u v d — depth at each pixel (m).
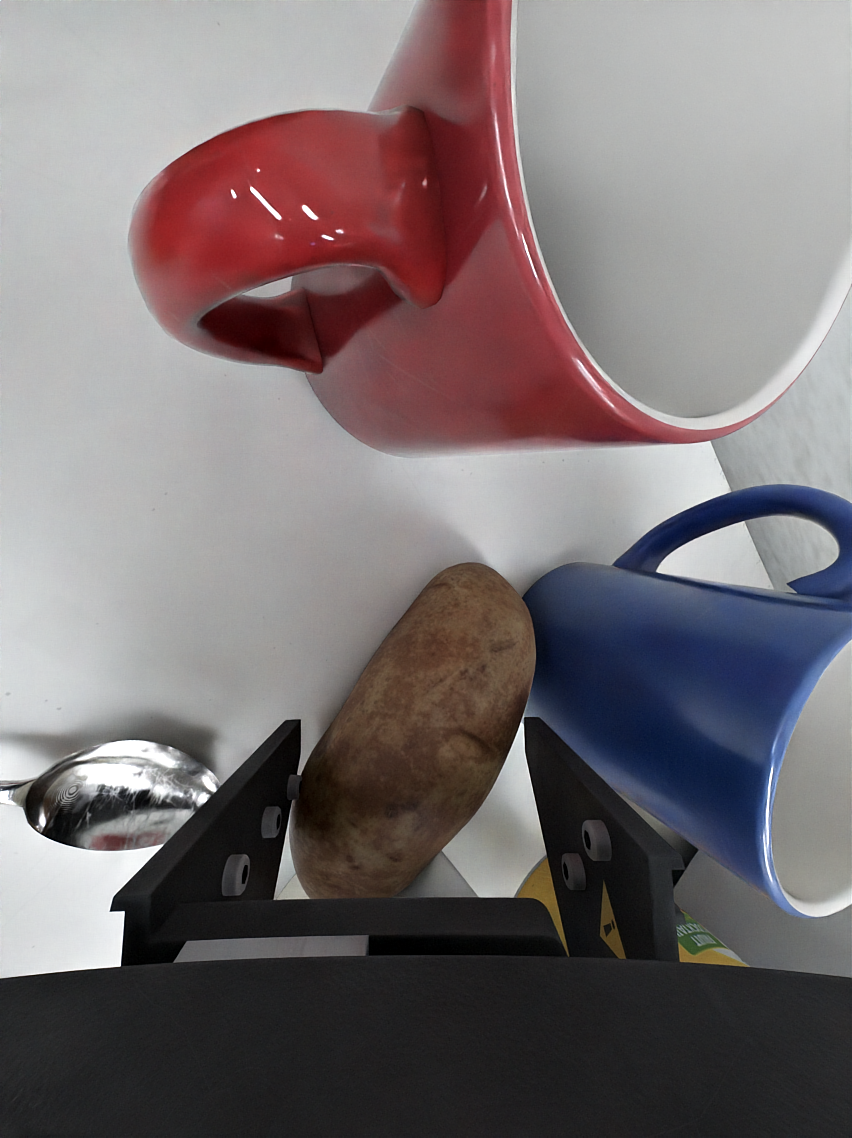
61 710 0.125
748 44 0.088
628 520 0.212
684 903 0.243
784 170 0.092
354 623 0.159
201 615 0.136
